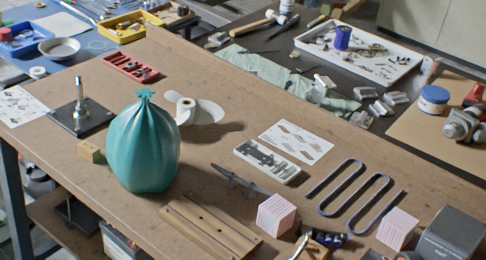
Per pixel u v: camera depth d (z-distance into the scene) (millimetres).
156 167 1361
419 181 1575
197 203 1385
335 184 1530
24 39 2114
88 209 1990
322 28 2542
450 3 3975
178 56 2026
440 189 1546
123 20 2303
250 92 1873
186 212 1356
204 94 1836
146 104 1349
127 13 2310
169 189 1451
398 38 4402
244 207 1423
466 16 3938
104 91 1795
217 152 1595
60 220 1940
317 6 4780
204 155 1579
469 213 1486
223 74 1927
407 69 2259
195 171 1519
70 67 1989
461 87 2234
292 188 1500
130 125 1344
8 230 2140
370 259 1319
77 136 1583
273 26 2537
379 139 1619
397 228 1321
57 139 1575
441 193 1541
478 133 1874
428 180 1559
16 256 2056
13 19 2246
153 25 2077
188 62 1998
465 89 2224
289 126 1733
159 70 1934
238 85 1902
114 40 2167
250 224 1377
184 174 1505
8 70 3502
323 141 1686
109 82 1841
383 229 1353
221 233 1311
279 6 2726
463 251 1254
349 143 1691
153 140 1339
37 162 1525
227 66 1898
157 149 1343
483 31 3904
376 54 2398
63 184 1473
